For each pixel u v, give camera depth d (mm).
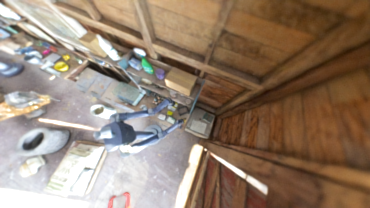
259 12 412
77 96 2351
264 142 622
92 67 1949
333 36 354
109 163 1888
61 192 1419
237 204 661
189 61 748
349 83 368
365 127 298
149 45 773
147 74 954
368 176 226
